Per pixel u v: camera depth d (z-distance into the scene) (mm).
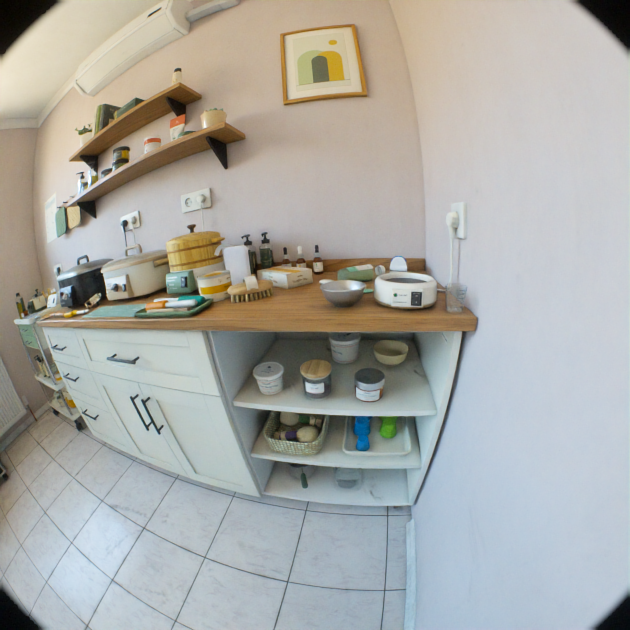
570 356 173
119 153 729
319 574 584
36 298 1059
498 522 235
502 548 194
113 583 360
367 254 879
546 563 99
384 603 446
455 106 353
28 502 473
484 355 397
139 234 993
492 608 127
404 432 793
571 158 125
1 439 695
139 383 696
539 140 164
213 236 760
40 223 1092
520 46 95
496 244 336
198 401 661
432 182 647
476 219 399
